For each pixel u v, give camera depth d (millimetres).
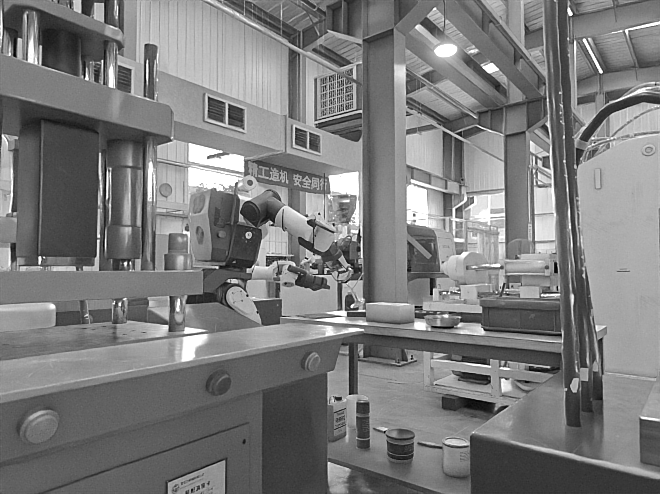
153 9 10279
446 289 9132
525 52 7847
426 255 7716
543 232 20090
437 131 21257
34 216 1023
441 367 3686
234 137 5873
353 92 7873
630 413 831
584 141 1064
